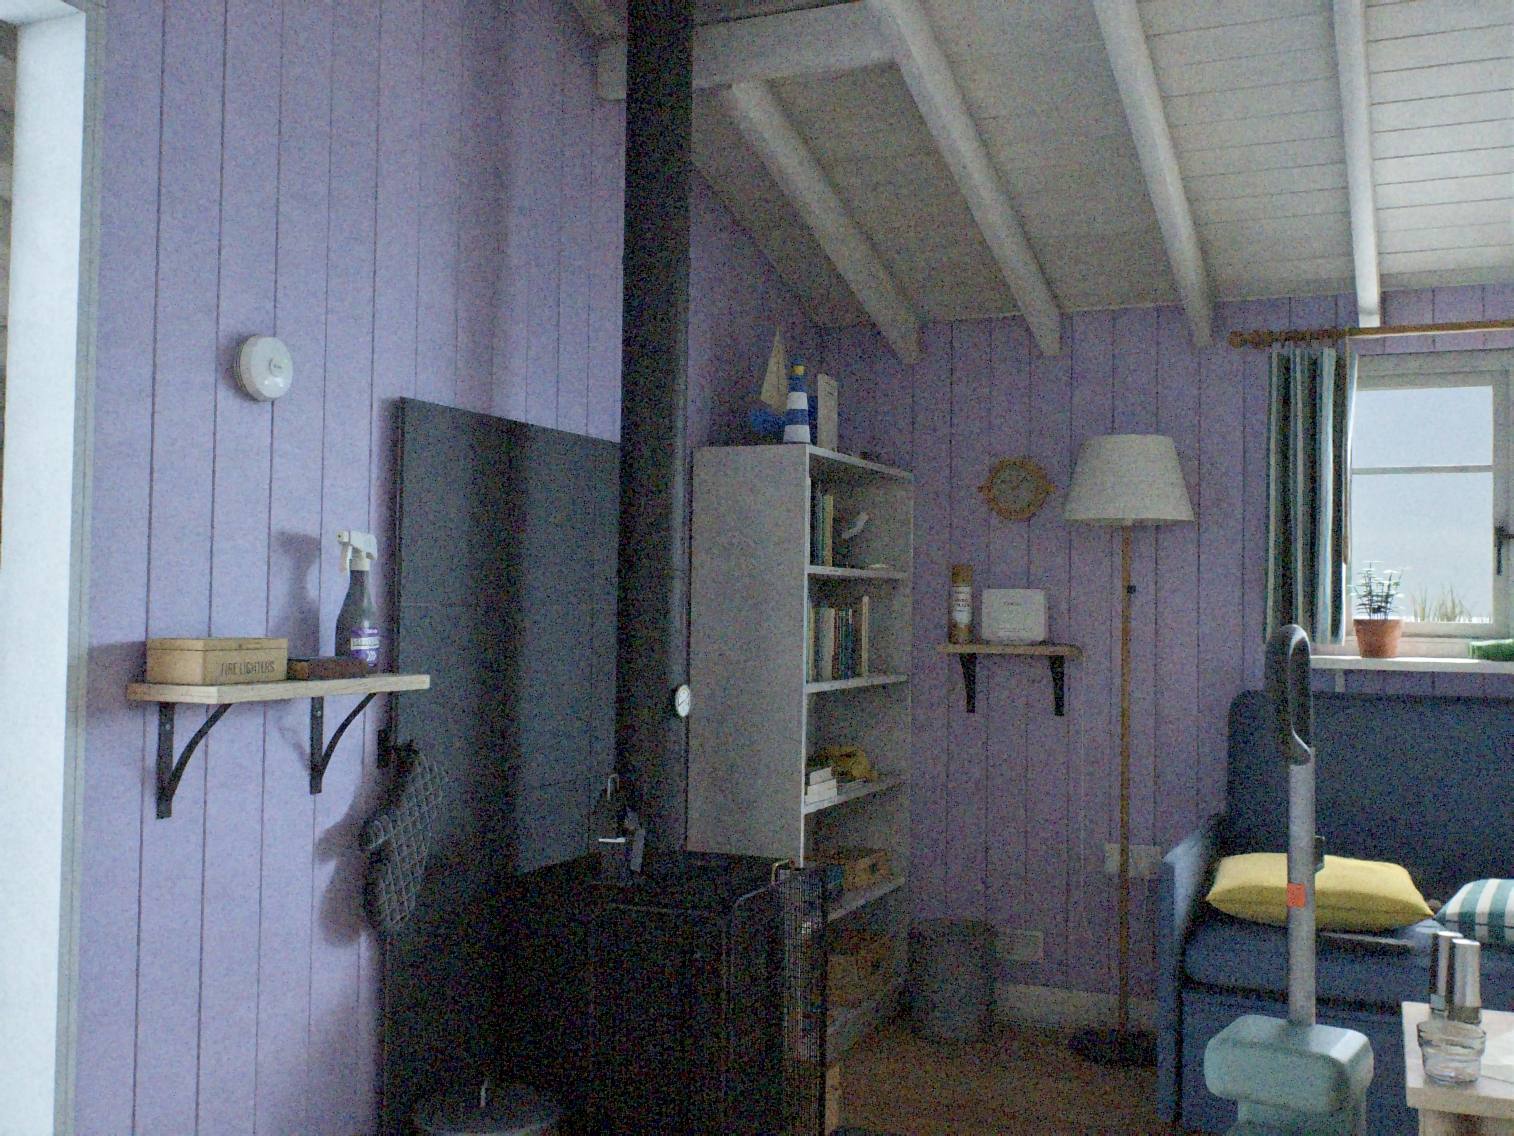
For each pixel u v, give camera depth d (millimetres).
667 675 2829
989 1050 3790
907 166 3527
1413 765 3555
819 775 3605
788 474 3497
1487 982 2836
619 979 2601
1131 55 2849
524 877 2756
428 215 2655
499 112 2858
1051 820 4069
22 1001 1942
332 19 2421
